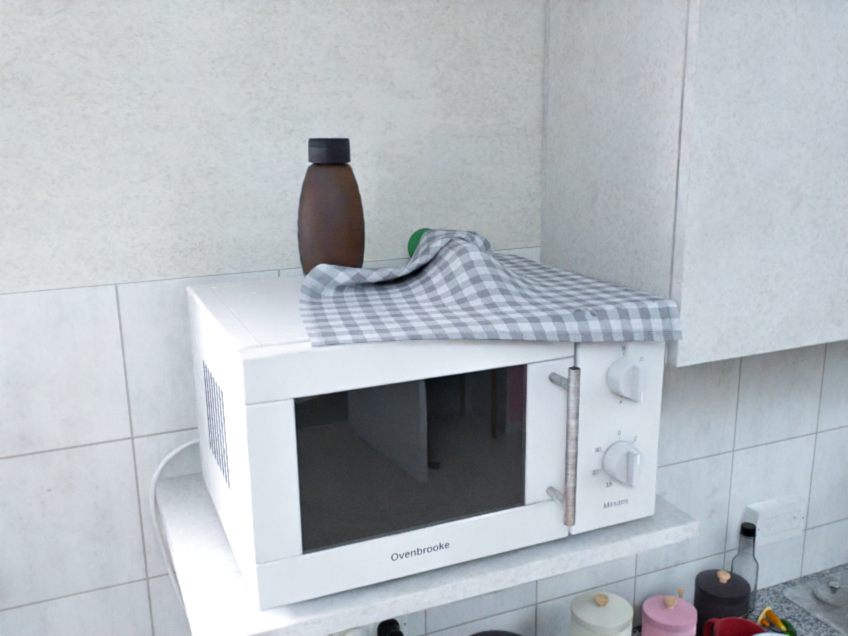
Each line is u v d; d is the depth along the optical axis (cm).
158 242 101.8
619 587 145.2
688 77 90.8
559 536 88.8
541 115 118.6
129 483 107.1
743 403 147.1
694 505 147.9
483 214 118.5
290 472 74.8
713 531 151.3
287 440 73.9
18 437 100.5
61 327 99.6
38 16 91.5
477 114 114.7
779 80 94.5
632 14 98.0
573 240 114.7
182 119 99.7
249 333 77.7
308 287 91.0
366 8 105.4
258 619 78.1
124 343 102.9
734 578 141.9
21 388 99.4
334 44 104.9
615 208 105.2
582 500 88.9
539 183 120.9
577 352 84.5
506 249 121.2
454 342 78.4
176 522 96.6
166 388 106.2
